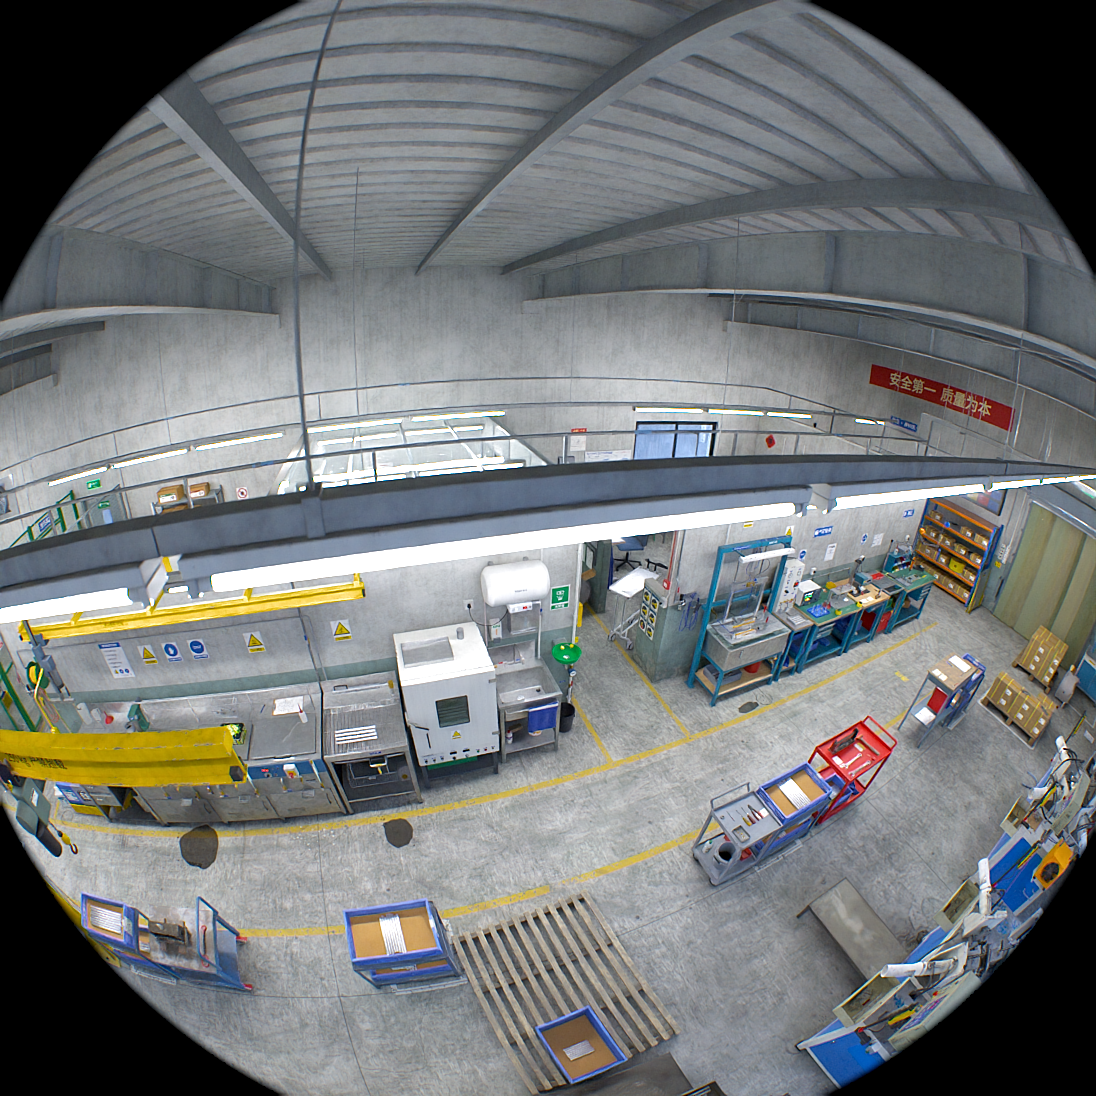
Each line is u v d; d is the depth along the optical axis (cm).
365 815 388.4
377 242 414.2
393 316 653.3
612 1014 228.1
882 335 542.3
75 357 448.1
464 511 71.6
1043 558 587.7
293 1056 156.7
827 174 153.8
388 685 415.3
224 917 255.6
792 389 982.1
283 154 146.5
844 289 220.2
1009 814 256.4
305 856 335.7
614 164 203.3
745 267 291.1
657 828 394.7
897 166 114.9
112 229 145.3
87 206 93.0
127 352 497.2
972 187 92.6
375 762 423.4
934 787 390.9
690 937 292.1
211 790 318.7
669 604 530.8
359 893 314.1
